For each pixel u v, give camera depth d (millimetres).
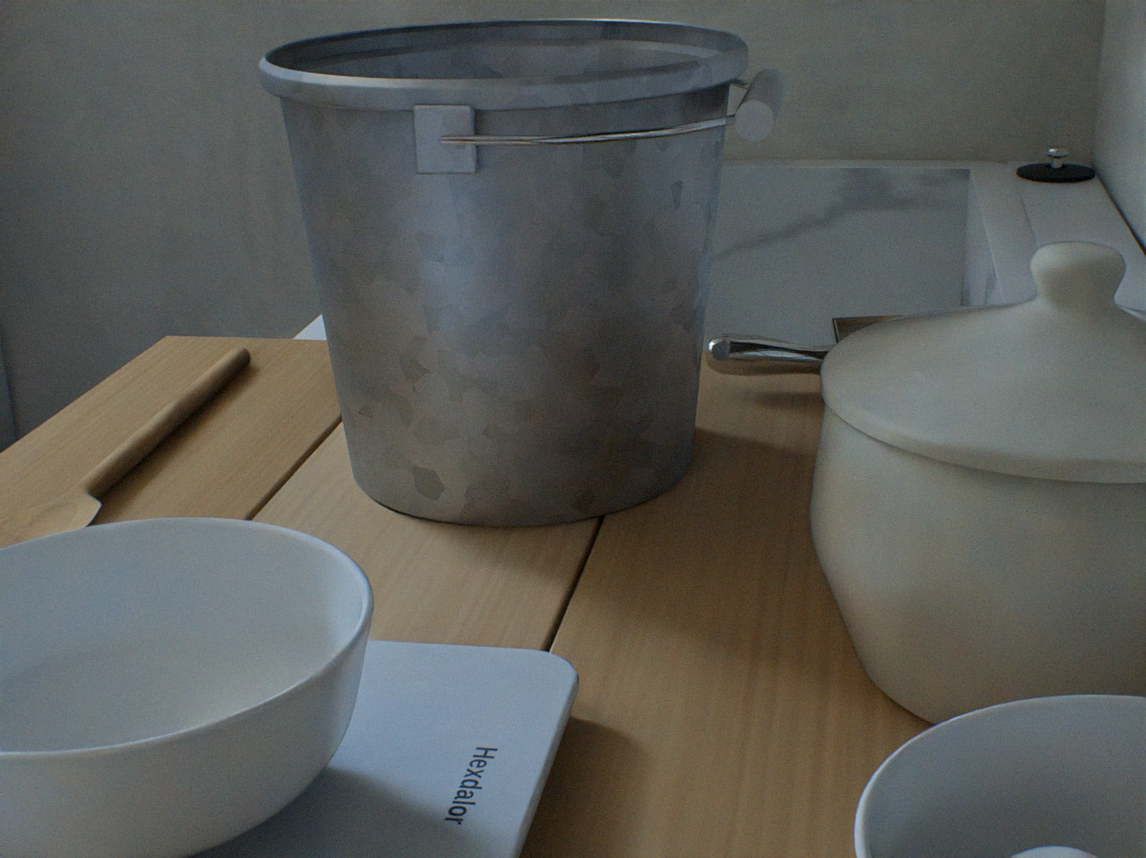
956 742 410
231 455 775
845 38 1491
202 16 1591
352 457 726
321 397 852
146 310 1711
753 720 531
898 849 391
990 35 1467
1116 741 420
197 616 504
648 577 635
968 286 1418
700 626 595
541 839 471
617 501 693
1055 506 461
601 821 479
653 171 639
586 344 654
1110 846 420
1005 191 1373
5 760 373
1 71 1647
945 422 478
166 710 490
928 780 404
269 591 496
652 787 495
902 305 1525
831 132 1522
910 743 401
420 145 603
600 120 616
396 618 608
